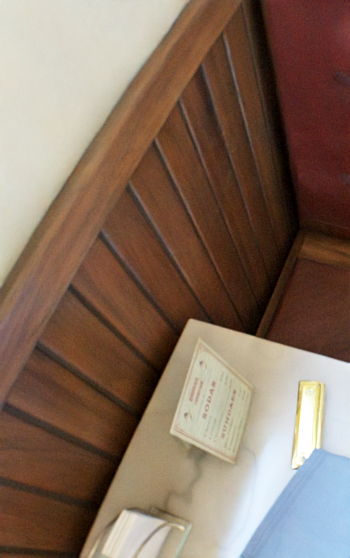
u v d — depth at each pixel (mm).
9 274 442
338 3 612
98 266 564
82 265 538
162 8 543
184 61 578
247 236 954
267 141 926
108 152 500
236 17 695
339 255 1167
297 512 657
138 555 578
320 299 1085
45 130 440
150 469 682
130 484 675
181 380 729
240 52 737
